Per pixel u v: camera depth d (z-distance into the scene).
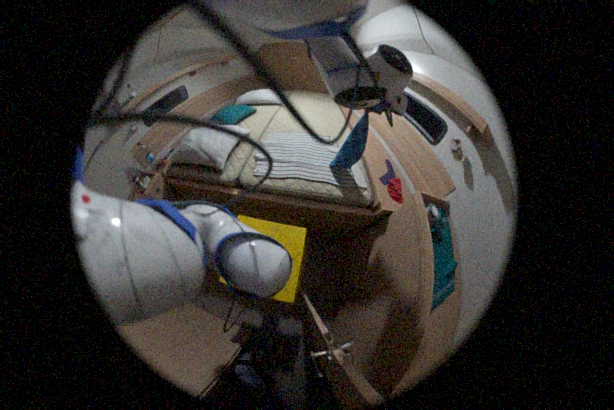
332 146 0.785
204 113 1.074
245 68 1.157
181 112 0.789
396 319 0.243
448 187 0.342
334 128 0.936
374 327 0.327
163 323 0.222
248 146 0.777
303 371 0.423
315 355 0.147
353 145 0.488
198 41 0.308
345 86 0.149
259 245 0.179
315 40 0.102
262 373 0.258
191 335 0.300
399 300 0.291
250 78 1.362
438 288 0.180
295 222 0.890
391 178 0.700
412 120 0.531
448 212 0.346
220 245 0.150
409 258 0.341
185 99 0.743
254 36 0.648
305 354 0.571
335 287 0.961
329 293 0.933
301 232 0.566
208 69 0.731
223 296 0.856
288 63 1.214
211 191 0.693
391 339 0.187
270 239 0.215
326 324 0.765
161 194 0.668
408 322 0.179
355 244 0.891
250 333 0.658
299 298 0.911
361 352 0.266
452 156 0.288
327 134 0.874
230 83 1.133
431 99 0.291
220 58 0.667
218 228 0.180
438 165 0.396
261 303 0.868
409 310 0.212
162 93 0.463
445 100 0.181
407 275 0.316
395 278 0.377
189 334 0.297
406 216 0.423
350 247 0.968
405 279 0.317
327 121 0.990
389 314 0.297
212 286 0.890
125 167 0.406
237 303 0.841
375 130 0.937
